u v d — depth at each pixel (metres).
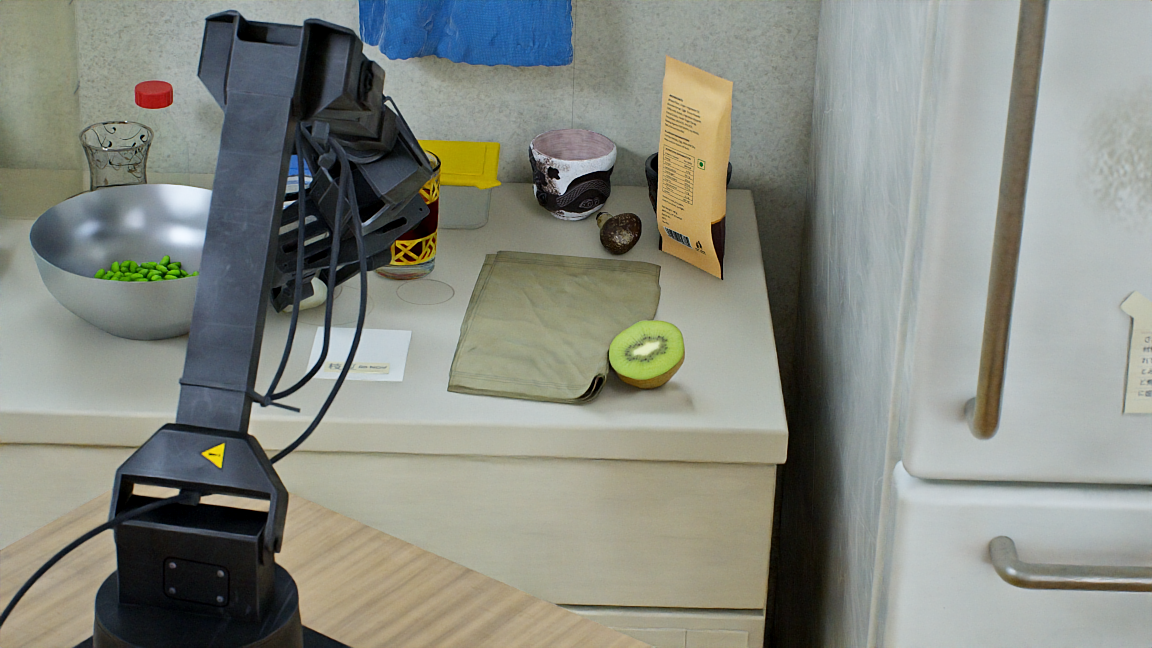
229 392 1.615
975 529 1.767
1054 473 1.746
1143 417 1.728
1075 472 1.746
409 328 2.151
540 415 2.030
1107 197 1.658
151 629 1.604
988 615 1.797
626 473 2.048
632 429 2.020
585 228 2.332
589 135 2.361
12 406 2.016
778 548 2.598
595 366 2.092
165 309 2.062
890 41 1.853
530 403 2.046
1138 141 1.641
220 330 1.622
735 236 2.327
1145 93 1.627
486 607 1.787
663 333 2.064
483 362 2.094
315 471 2.047
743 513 2.064
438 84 2.382
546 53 2.292
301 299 2.093
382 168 1.908
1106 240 1.671
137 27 2.358
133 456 1.613
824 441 2.197
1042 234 1.669
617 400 2.055
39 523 2.067
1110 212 1.663
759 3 2.349
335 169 2.032
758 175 2.422
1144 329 1.696
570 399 2.046
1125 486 1.769
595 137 2.358
